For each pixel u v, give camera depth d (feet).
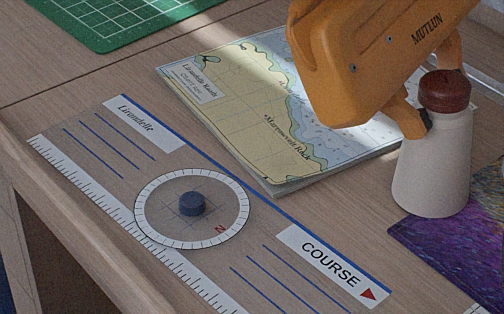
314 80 1.785
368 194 2.216
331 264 2.010
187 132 2.408
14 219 2.875
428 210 2.120
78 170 2.261
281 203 2.185
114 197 2.181
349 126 1.811
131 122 2.426
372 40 1.833
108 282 1.993
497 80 2.630
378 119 2.432
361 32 1.811
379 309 1.918
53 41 2.770
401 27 1.892
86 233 2.003
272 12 2.932
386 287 1.957
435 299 1.942
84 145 2.343
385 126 2.407
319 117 1.833
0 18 2.878
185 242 2.050
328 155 2.305
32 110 2.479
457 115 1.987
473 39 2.813
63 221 2.086
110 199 2.175
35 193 2.187
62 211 2.067
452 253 2.049
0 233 3.130
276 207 2.160
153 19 2.868
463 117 2.010
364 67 1.793
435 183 2.074
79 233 2.019
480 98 2.554
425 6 1.960
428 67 2.681
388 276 1.995
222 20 2.886
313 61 1.756
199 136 2.395
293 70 2.615
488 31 2.854
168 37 2.798
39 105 2.498
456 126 1.996
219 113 2.439
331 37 1.735
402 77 1.876
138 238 2.069
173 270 1.989
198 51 2.735
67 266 3.073
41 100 2.517
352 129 2.391
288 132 2.383
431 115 2.000
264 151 2.317
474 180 2.260
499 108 2.516
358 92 1.771
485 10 2.847
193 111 2.472
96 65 2.665
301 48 1.736
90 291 3.233
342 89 1.749
